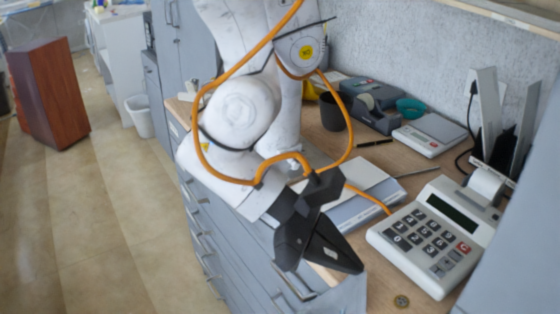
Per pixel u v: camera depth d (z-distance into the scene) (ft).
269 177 1.412
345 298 1.663
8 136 8.693
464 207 1.890
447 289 1.535
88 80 12.062
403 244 1.765
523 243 0.785
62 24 14.724
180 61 4.782
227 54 1.559
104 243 5.548
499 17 1.686
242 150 1.338
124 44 7.793
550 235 0.709
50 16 14.146
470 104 2.779
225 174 1.373
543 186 0.701
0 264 4.909
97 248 5.443
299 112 2.345
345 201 2.173
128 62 8.077
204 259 4.377
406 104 3.334
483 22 2.482
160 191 6.736
